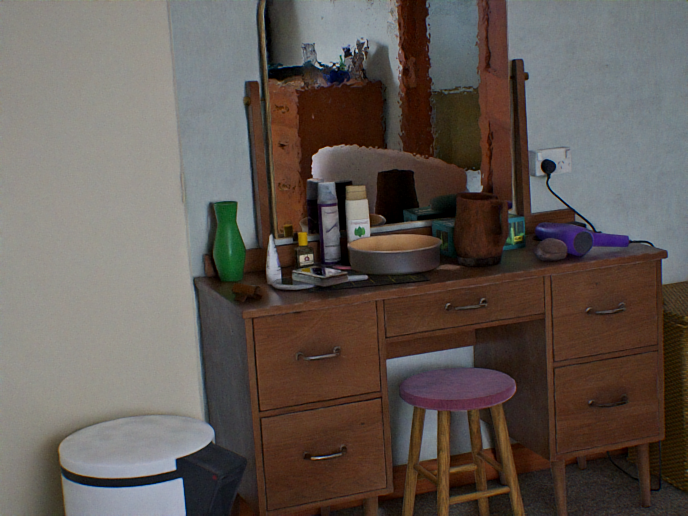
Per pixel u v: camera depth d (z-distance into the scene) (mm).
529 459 4008
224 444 3495
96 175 2802
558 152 3851
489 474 3968
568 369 3484
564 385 3487
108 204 2820
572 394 3500
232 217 3445
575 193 3936
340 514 3775
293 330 3199
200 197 3543
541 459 4023
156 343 2905
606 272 3477
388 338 3291
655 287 3537
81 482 2541
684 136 4037
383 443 3331
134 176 2830
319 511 3793
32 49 2716
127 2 2768
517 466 3998
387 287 3282
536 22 3804
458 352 3884
